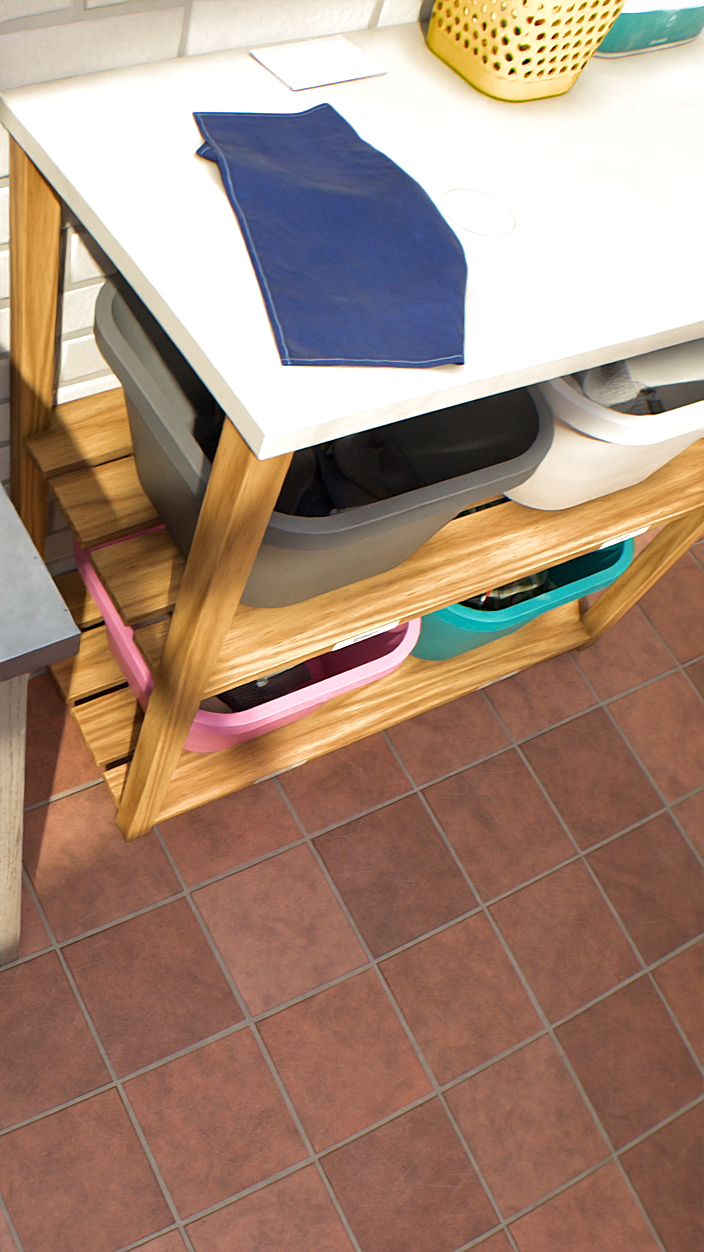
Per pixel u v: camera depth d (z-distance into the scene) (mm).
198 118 716
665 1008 1266
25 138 723
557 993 1278
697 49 795
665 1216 1151
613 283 646
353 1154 1199
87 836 1374
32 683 1470
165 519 1043
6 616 507
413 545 973
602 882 1342
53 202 819
